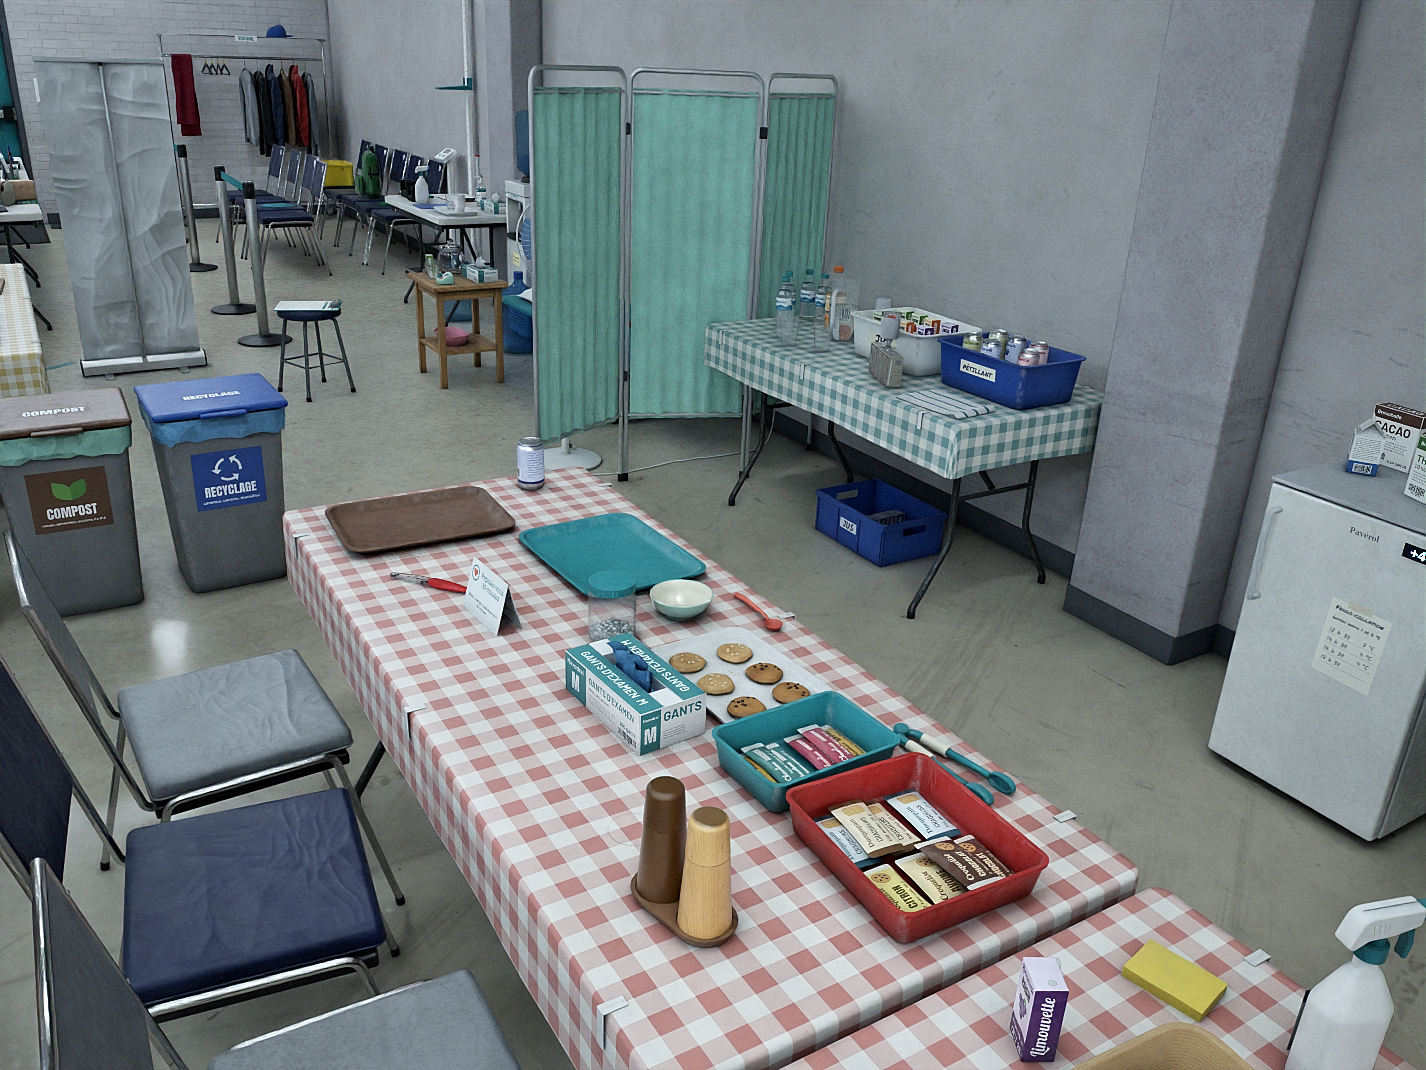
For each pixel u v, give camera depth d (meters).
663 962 1.366
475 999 1.662
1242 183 3.153
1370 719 2.725
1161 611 3.642
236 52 11.243
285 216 8.812
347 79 11.336
